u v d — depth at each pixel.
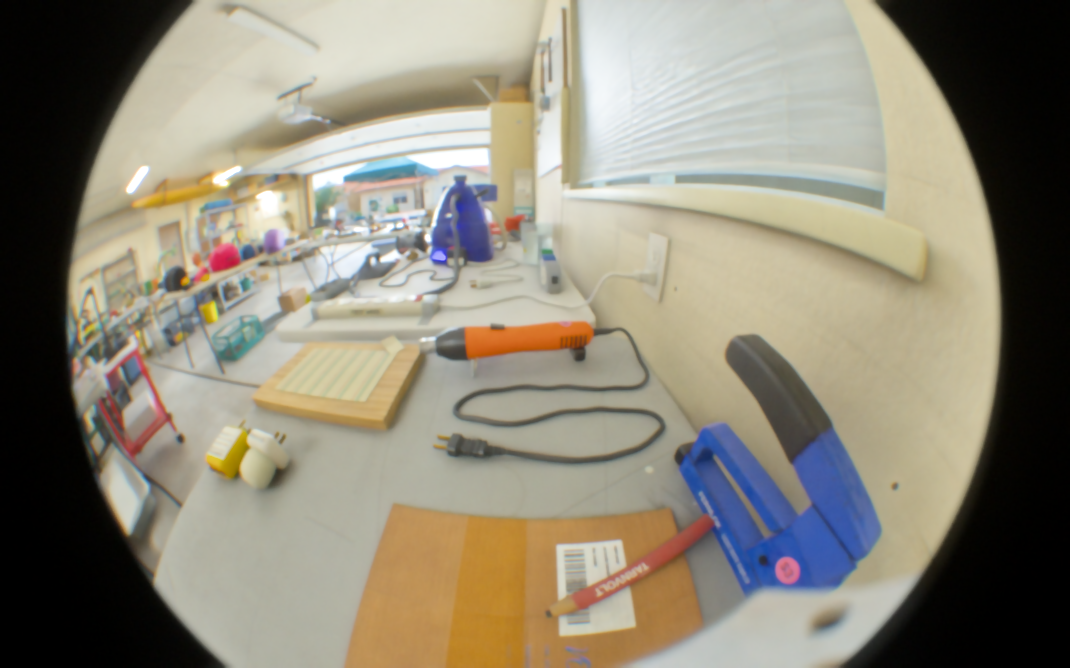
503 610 0.118
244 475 0.144
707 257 0.331
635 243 0.562
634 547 0.160
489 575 0.143
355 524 0.166
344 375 0.331
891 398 0.079
